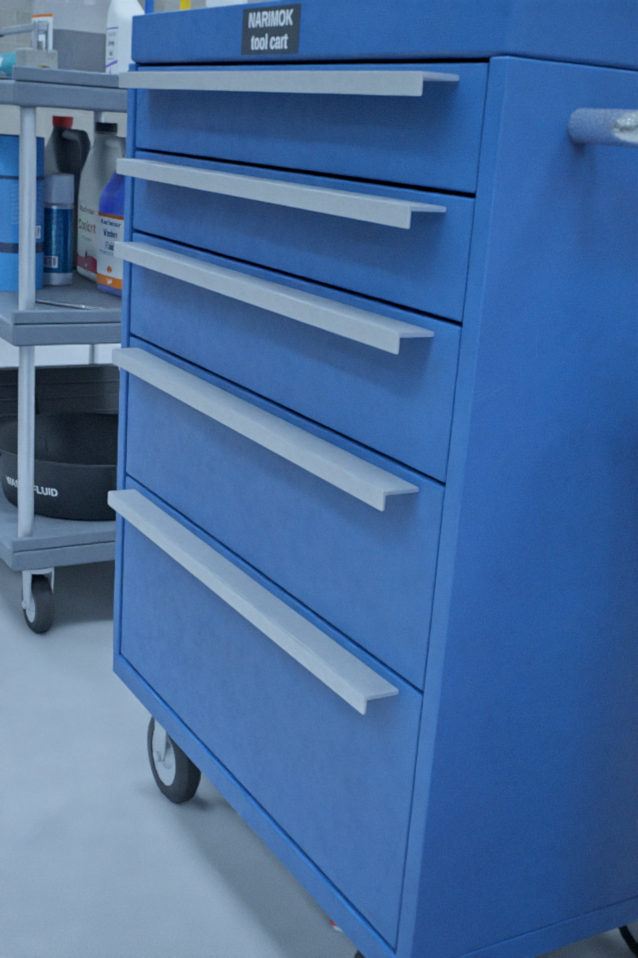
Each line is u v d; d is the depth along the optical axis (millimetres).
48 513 2095
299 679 1126
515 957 1061
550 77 820
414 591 949
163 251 1292
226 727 1276
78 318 1874
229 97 1155
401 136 914
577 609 977
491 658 944
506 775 990
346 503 1027
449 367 885
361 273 978
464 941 1021
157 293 1343
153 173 1243
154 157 1321
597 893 1093
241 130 1139
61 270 2247
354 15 953
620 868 1099
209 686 1306
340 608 1050
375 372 972
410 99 901
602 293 896
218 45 1162
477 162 839
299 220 1058
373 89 883
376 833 1028
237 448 1200
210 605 1287
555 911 1070
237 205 1158
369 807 1035
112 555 2017
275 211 1094
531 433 900
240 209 1153
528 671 969
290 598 1131
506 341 864
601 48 834
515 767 992
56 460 2360
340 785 1075
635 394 942
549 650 974
